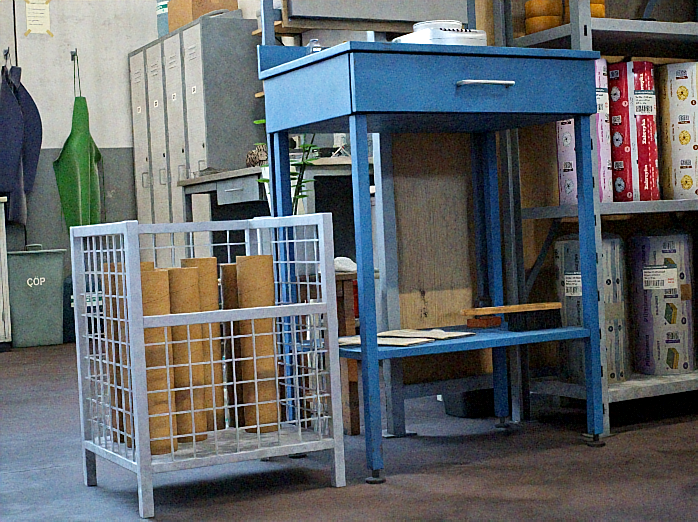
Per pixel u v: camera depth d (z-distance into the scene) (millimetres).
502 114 2888
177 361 2735
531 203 3583
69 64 7472
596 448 2996
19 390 4860
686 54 3701
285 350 3087
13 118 7171
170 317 2507
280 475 2860
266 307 2613
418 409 3813
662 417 3410
